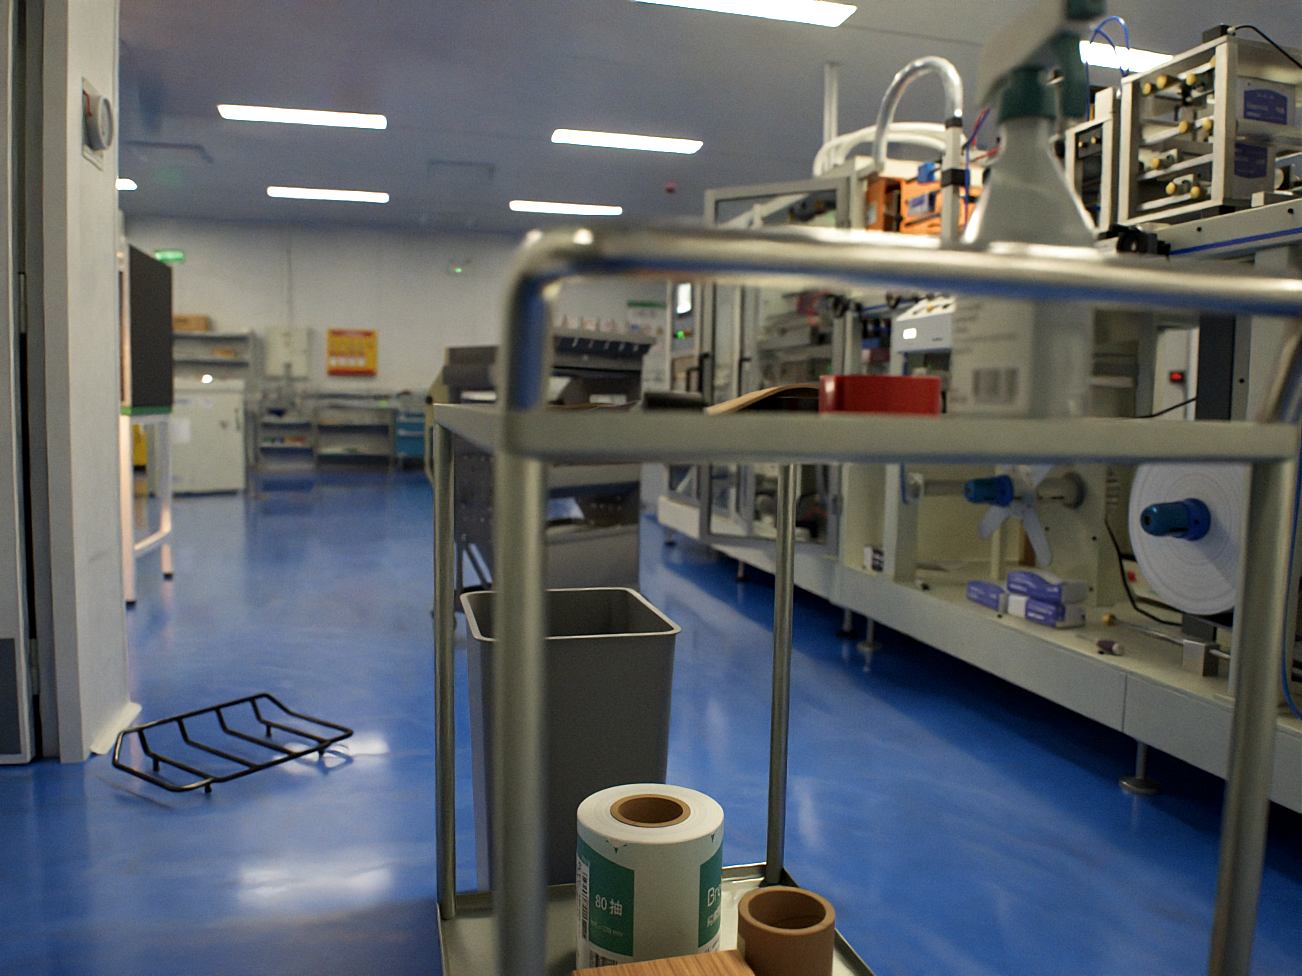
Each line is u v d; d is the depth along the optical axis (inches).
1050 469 107.95
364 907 63.71
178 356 444.31
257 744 90.23
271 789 82.82
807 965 35.67
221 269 455.36
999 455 20.30
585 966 43.49
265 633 138.30
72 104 83.73
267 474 427.18
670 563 207.19
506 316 17.18
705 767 90.50
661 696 55.82
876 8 201.66
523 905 18.53
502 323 17.33
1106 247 86.95
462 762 90.50
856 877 69.29
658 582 184.83
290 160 340.11
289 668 120.61
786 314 218.33
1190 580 86.40
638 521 147.26
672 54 232.15
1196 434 21.53
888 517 128.71
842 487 140.57
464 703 108.37
